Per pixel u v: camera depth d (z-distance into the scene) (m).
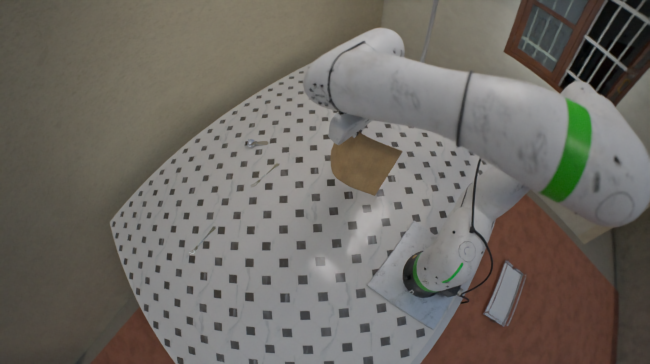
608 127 0.082
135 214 0.704
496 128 0.175
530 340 0.837
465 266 0.390
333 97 0.311
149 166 0.880
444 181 0.824
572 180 0.119
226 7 0.724
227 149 0.900
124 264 0.572
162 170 0.837
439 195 0.788
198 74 0.859
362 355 0.491
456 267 0.393
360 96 0.278
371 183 0.758
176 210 0.732
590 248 1.155
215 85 0.982
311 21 1.183
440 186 0.811
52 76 0.238
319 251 0.676
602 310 0.708
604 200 0.089
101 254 0.722
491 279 1.199
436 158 0.887
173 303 0.533
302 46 1.282
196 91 0.908
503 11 0.895
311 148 0.902
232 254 0.657
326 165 0.856
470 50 1.354
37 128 0.249
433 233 0.706
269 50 1.112
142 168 0.844
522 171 0.170
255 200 0.769
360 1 1.348
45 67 0.201
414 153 0.898
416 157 0.887
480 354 0.889
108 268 0.788
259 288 0.602
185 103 0.893
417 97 0.233
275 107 1.049
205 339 0.483
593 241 1.192
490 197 0.427
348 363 0.477
